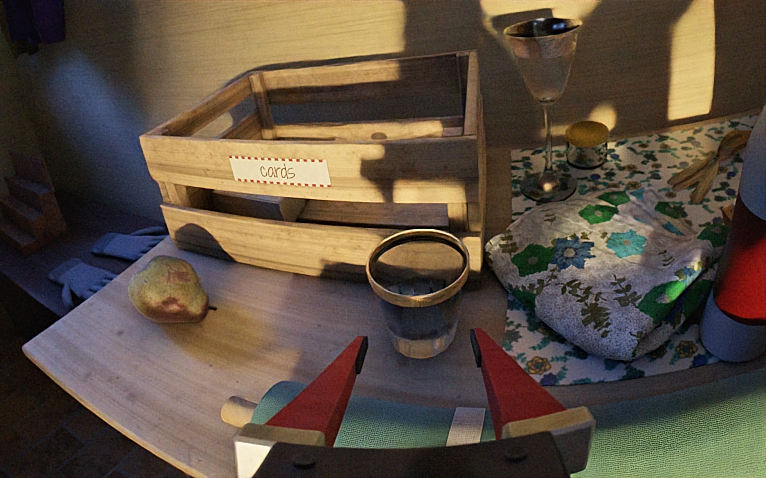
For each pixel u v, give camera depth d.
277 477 0.061
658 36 0.445
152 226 0.993
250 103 0.832
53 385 0.826
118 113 1.070
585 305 0.214
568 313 0.218
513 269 0.297
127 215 1.068
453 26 0.608
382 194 0.339
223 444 0.202
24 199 1.025
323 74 0.647
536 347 0.218
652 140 0.411
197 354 0.304
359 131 0.632
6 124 1.287
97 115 1.127
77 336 0.331
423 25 0.633
